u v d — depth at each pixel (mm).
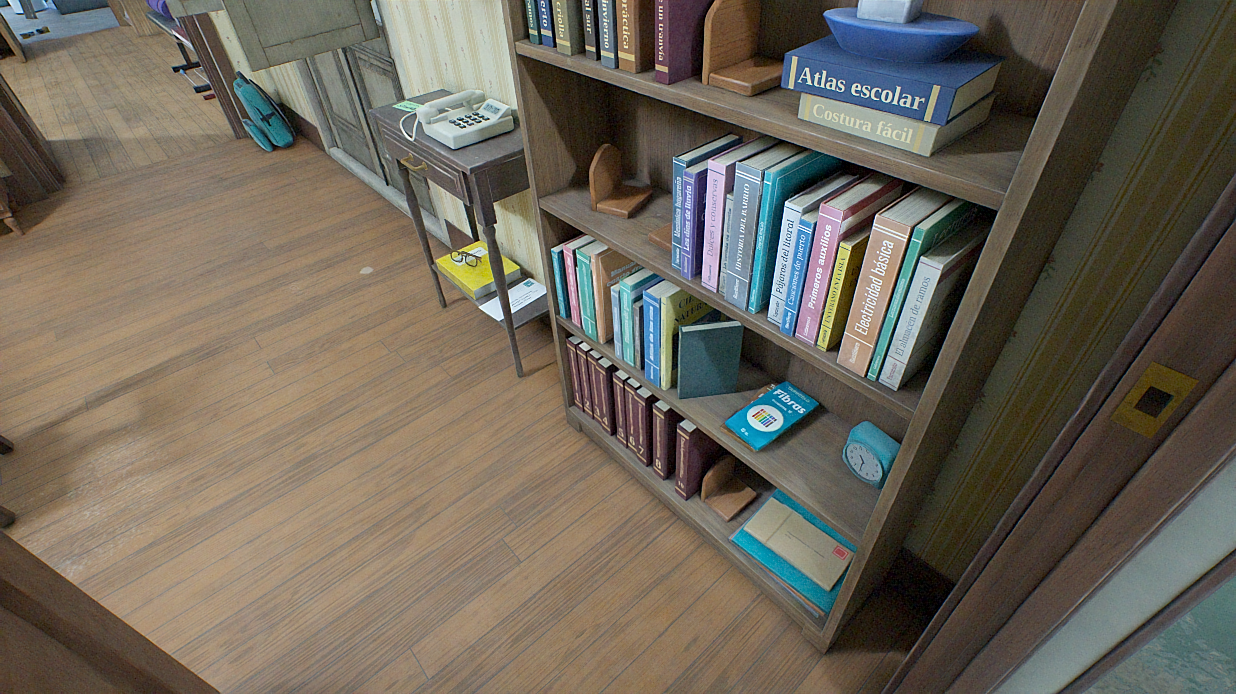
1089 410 598
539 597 1404
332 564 1493
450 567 1472
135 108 4315
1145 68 638
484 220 1569
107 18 6898
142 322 2310
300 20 1969
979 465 1041
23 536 1595
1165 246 698
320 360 2089
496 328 2178
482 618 1372
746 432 1172
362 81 2628
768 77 823
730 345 1192
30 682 704
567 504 1595
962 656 837
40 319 2358
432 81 1979
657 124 1225
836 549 1320
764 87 825
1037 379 890
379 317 2262
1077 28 479
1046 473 666
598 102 1288
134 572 1500
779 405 1223
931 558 1240
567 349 1617
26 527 1616
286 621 1387
